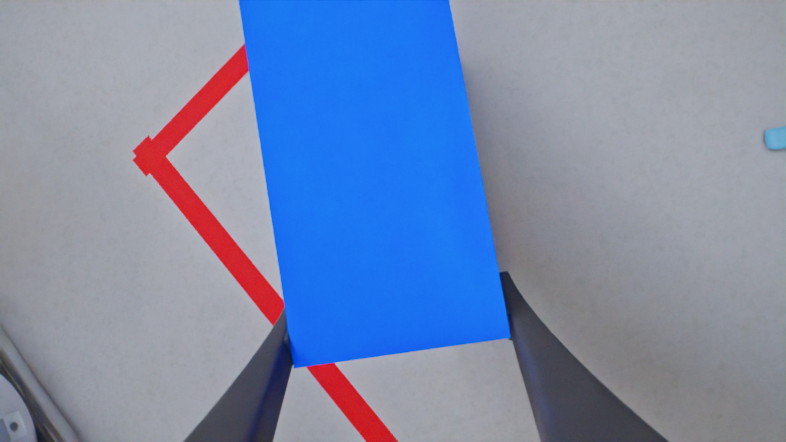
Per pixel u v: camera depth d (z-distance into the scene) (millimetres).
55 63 550
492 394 456
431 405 465
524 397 452
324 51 169
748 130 430
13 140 555
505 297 167
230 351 501
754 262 424
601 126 450
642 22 448
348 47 167
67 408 530
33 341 540
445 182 160
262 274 499
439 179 160
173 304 514
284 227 169
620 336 440
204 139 516
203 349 506
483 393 458
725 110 433
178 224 517
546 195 456
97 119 539
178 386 509
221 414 137
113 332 524
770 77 428
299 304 166
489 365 458
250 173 506
